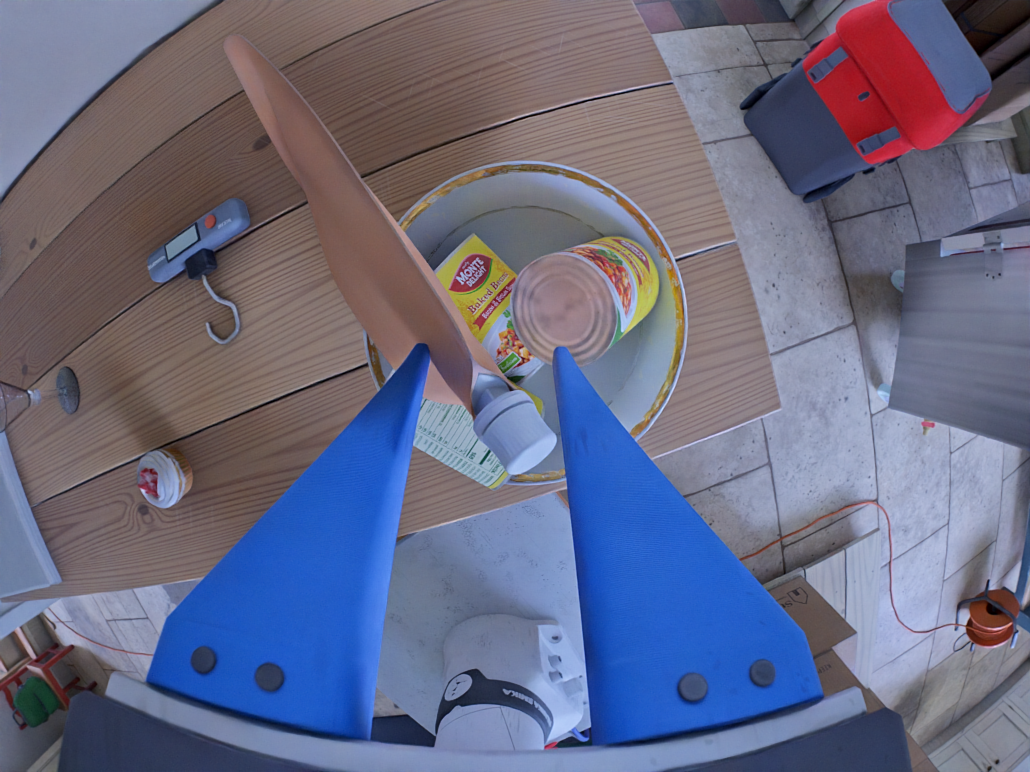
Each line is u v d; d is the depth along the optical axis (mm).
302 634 55
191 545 453
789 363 1183
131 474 444
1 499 430
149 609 1363
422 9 369
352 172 86
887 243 1123
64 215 400
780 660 54
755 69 1066
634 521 77
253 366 421
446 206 341
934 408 873
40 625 1424
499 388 117
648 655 57
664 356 352
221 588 59
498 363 338
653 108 381
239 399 426
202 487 441
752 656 55
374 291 134
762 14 1036
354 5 368
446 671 474
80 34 273
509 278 332
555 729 437
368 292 141
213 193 398
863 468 1220
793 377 1188
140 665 1423
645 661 56
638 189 393
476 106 385
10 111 283
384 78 381
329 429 428
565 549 503
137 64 372
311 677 51
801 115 847
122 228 403
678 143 385
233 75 379
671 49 1069
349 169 87
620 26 369
